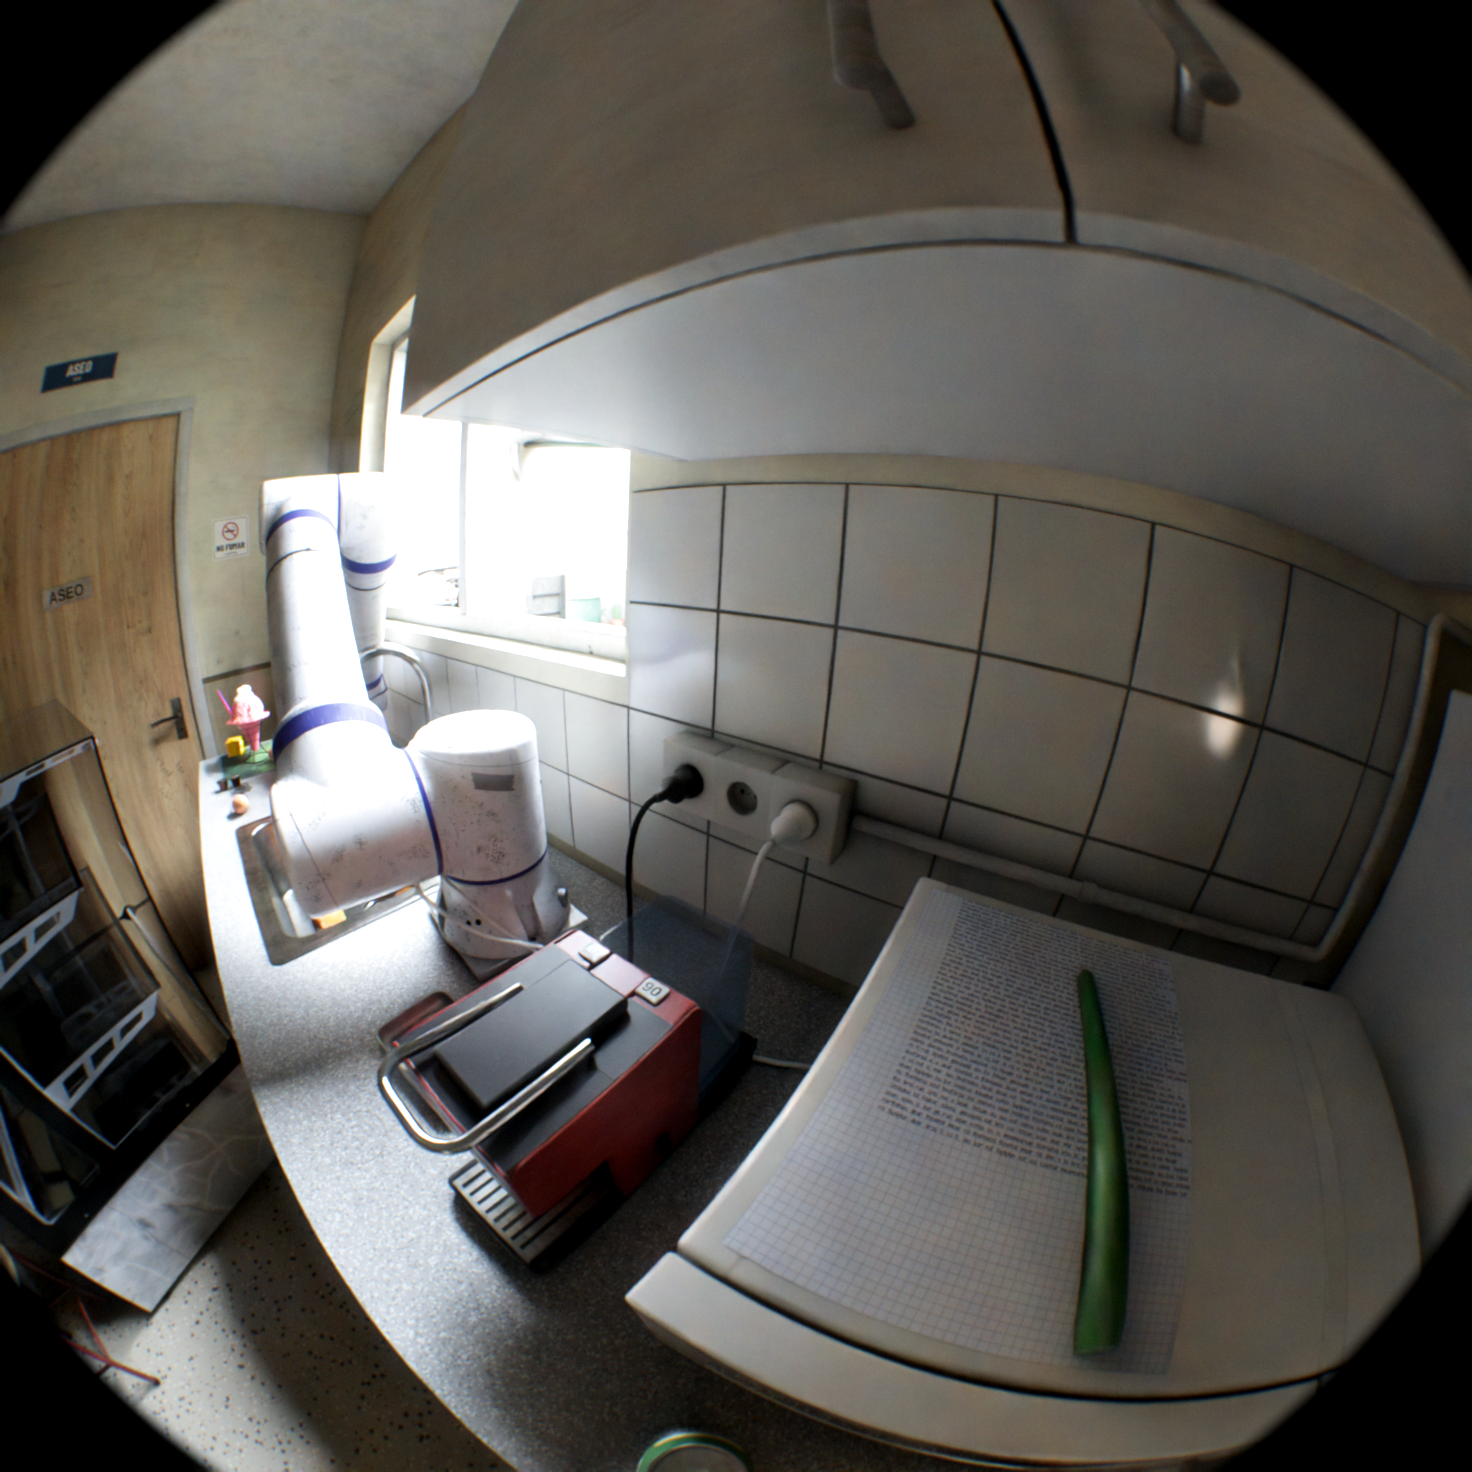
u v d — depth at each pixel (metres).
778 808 0.515
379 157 0.642
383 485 0.688
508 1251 0.251
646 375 0.248
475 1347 0.157
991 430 0.272
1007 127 0.053
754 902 0.626
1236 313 0.058
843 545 0.447
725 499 0.504
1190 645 0.283
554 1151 0.212
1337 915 0.200
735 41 0.070
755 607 0.517
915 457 0.384
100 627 0.754
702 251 0.122
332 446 1.291
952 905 0.340
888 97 0.057
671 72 0.089
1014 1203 0.130
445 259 0.204
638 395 0.286
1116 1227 0.090
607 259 0.143
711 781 0.559
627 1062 0.267
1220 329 0.071
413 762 0.495
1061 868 0.393
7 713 0.438
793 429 0.357
